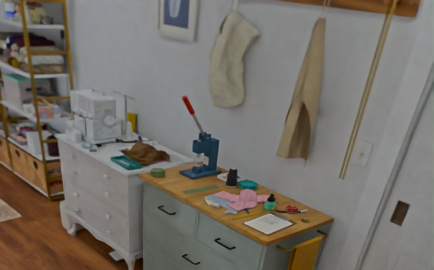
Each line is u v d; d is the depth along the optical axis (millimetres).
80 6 3017
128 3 2656
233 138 2448
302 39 1931
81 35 3137
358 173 1977
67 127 2842
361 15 1716
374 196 1942
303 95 1877
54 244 3231
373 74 1715
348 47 1799
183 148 2790
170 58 2572
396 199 1920
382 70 1736
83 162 2767
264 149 2317
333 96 1926
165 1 2413
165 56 2596
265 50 2088
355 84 1836
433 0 1510
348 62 1822
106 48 2982
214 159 2440
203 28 2310
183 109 2655
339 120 1948
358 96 1845
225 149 2525
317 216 2123
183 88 2587
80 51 3222
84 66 3258
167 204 2344
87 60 3200
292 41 1969
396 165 1838
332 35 1828
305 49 1939
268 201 2116
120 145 2804
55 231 3388
